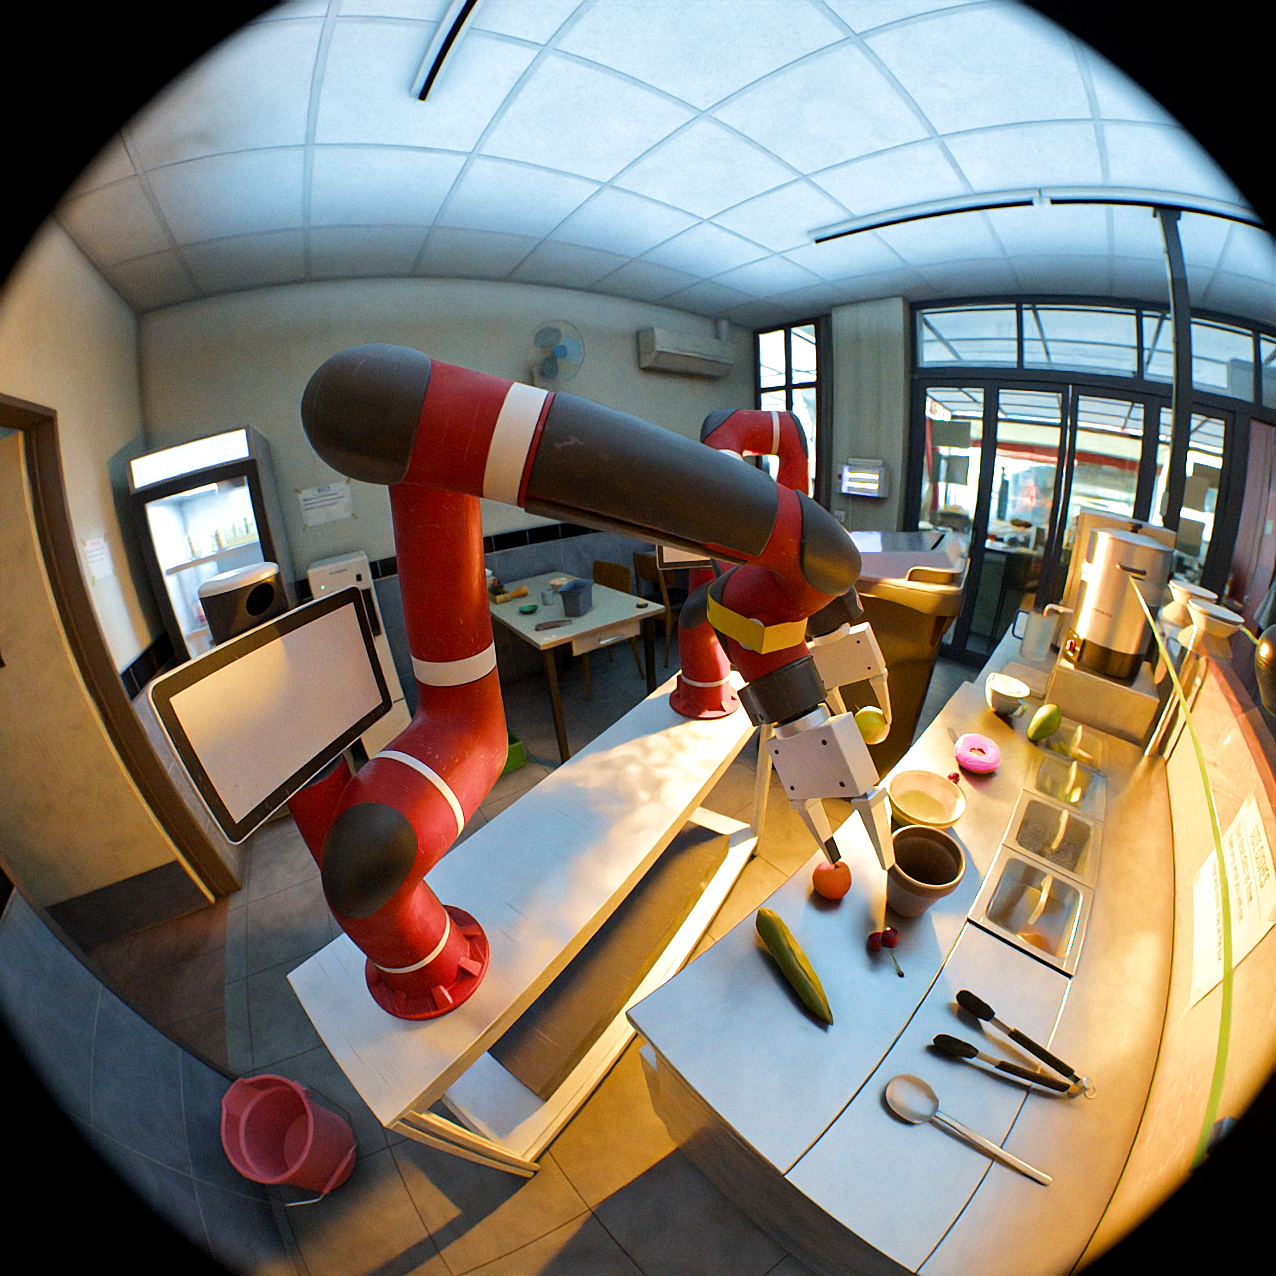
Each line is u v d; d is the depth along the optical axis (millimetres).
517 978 538
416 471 260
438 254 1657
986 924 454
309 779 363
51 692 696
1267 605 1440
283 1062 772
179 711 232
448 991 499
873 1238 163
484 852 767
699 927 1238
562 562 3100
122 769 931
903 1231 161
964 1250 119
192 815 1187
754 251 1936
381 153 802
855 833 656
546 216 1493
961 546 1634
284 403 1686
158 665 1242
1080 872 499
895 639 1464
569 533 3062
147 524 1068
